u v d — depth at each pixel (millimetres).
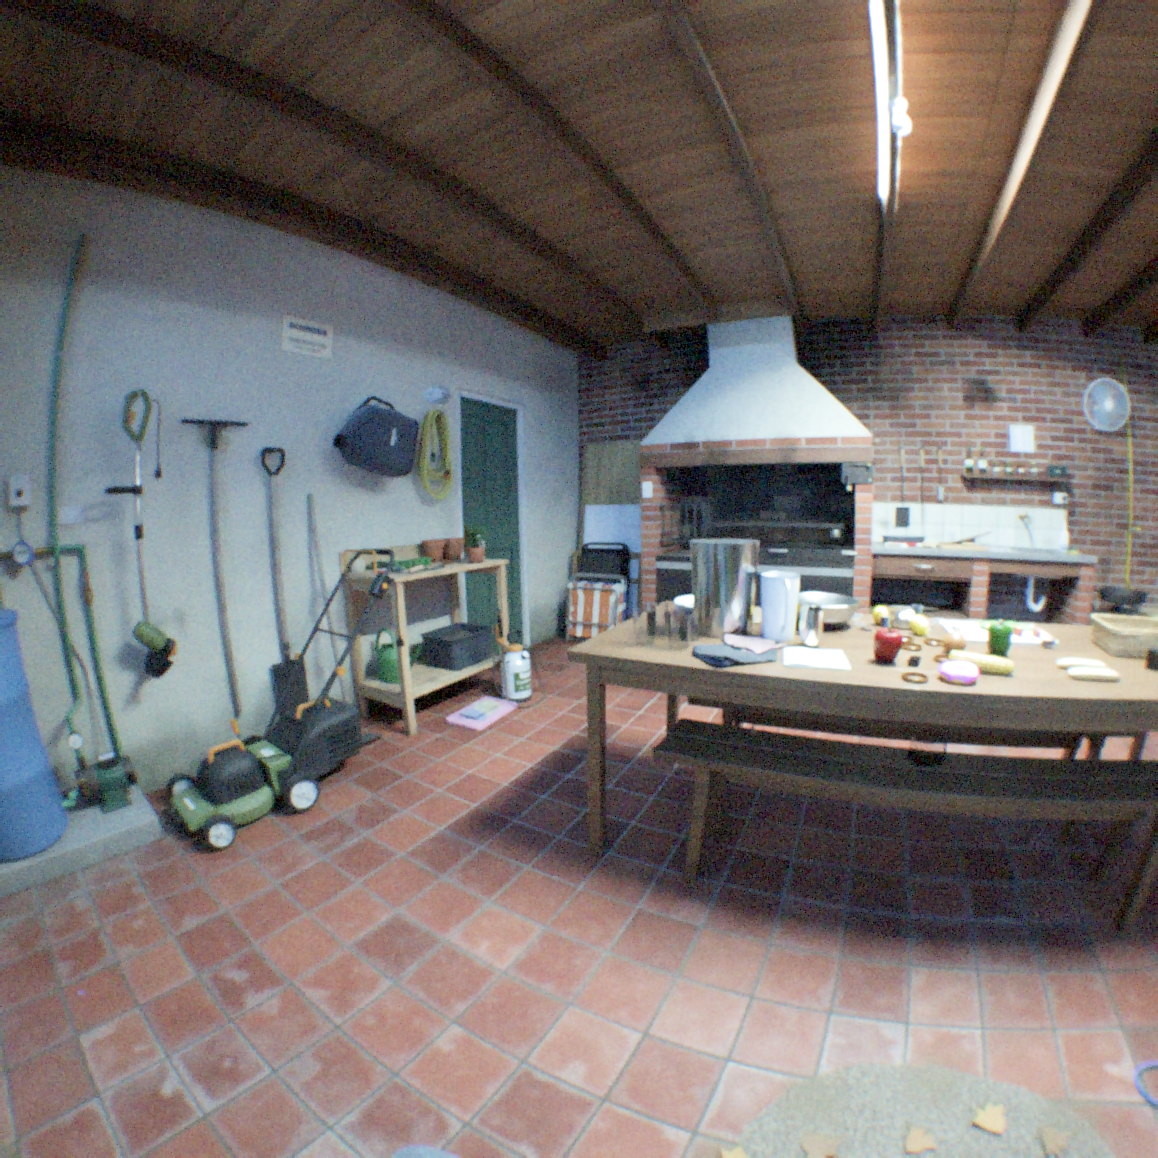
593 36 1041
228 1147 400
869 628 1530
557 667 3650
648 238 2254
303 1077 626
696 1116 598
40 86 552
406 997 918
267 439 2159
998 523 3009
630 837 1630
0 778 844
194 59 746
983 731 1288
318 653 2484
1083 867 945
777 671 1175
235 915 1083
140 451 1508
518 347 3891
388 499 2875
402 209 2044
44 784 1024
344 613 2633
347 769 2077
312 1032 756
